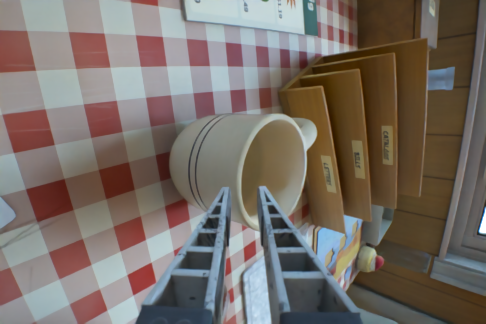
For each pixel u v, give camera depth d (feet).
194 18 0.686
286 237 0.294
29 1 0.442
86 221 0.585
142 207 0.682
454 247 2.396
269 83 0.973
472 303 2.241
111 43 0.561
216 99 0.802
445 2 1.865
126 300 0.688
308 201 1.332
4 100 0.444
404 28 1.327
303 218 1.345
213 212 0.368
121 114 0.605
